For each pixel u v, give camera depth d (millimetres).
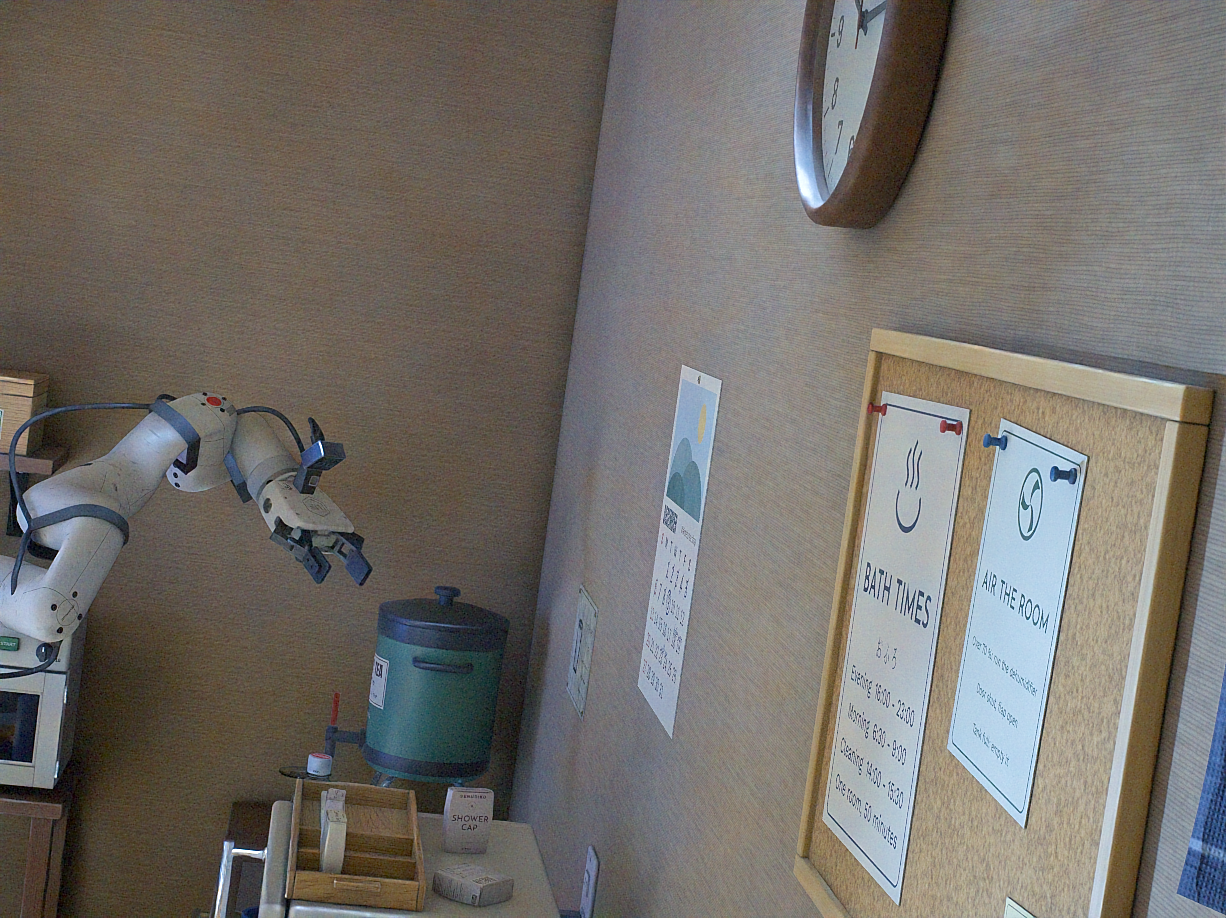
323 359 3547
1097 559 1060
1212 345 978
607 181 3373
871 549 1481
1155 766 983
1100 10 1185
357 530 3582
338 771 3619
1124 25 1144
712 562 2112
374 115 3517
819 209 1613
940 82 1495
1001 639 1185
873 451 1514
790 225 1941
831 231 1774
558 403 3600
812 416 1759
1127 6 1143
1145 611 976
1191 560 972
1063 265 1193
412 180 3535
